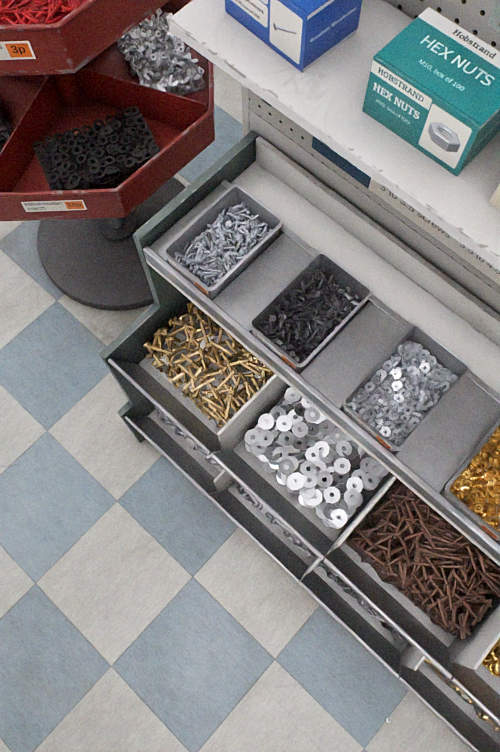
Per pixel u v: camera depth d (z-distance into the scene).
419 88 0.622
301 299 1.083
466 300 1.064
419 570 1.201
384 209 1.073
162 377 1.436
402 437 1.019
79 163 1.377
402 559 1.229
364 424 0.985
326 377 1.048
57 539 1.762
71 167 1.377
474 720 1.482
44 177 1.431
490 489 0.970
